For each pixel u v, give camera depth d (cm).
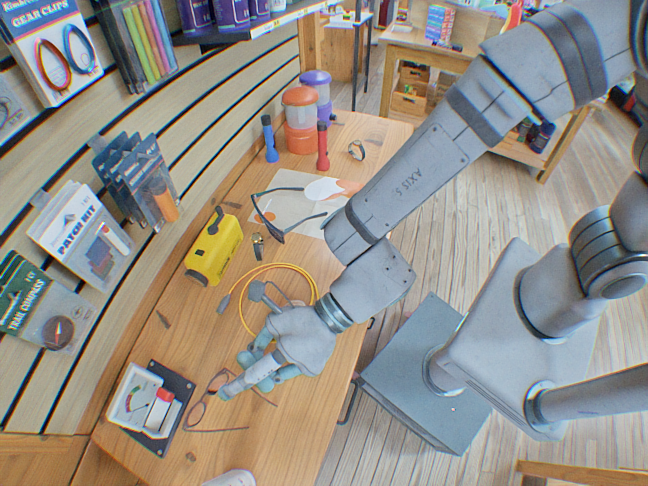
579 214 175.6
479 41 139.8
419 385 90.0
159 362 48.5
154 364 47.5
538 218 172.6
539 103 15.0
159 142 44.0
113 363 45.2
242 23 33.5
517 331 40.7
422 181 25.5
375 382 91.7
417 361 95.2
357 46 188.3
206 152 58.6
